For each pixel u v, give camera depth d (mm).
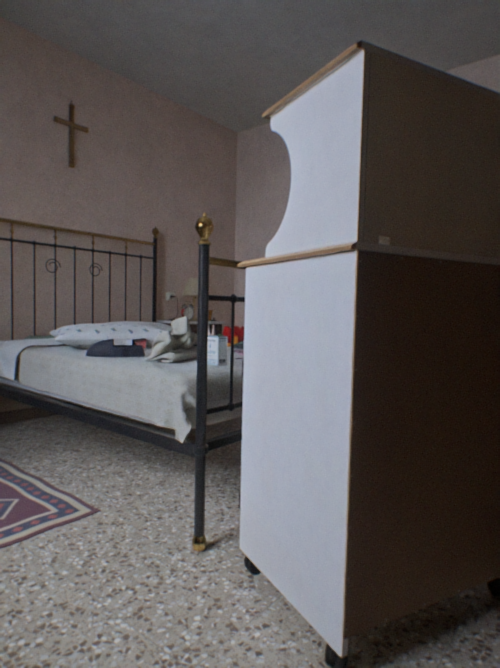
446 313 1007
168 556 1401
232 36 2894
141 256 3571
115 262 3472
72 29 2861
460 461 1060
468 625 1123
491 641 1069
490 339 1084
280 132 1130
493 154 1052
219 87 3566
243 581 1282
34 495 1811
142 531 1553
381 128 893
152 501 1794
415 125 934
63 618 1113
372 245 900
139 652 1009
